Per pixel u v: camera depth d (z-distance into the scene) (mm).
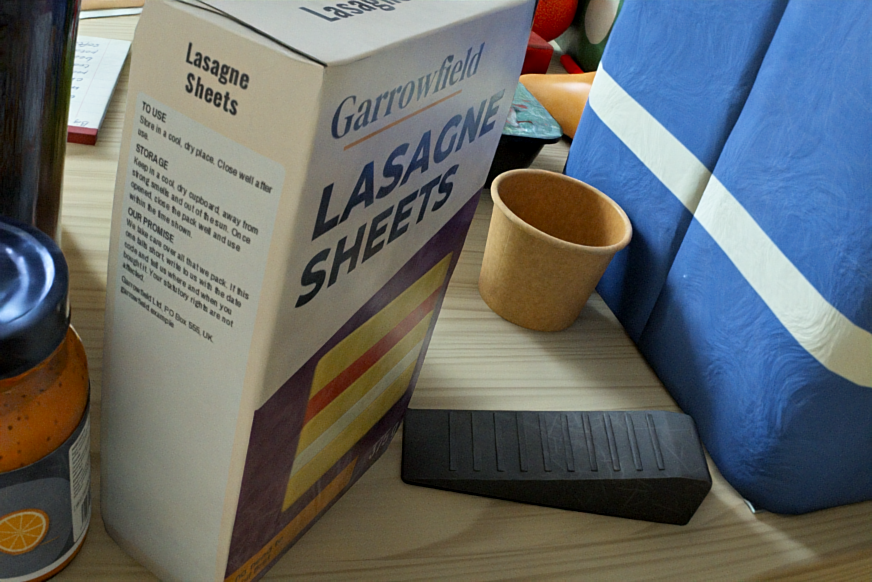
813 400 351
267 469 249
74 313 377
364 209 223
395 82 203
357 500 338
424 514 341
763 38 379
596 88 500
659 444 365
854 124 323
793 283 357
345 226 218
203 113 191
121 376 243
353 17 202
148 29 191
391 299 273
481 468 354
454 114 246
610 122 485
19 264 231
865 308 325
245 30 182
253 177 192
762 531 378
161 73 193
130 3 677
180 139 198
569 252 427
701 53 419
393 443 368
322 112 180
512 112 573
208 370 223
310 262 210
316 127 181
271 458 247
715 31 408
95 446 321
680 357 432
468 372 419
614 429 373
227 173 194
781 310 363
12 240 238
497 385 417
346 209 213
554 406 415
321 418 267
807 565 366
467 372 419
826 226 339
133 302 227
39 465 230
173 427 240
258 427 228
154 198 209
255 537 268
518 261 439
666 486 353
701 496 357
